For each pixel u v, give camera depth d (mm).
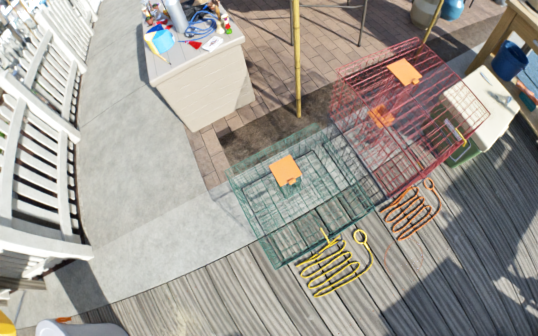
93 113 1663
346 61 1774
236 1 2273
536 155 1336
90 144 1512
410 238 1169
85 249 1057
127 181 1365
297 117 1548
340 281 1089
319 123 1523
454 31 2026
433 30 2007
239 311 1020
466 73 1709
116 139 1523
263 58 1812
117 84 1801
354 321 981
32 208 769
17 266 664
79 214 1238
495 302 895
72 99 1632
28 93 935
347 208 1271
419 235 1174
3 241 427
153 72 1023
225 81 1309
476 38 1999
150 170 1401
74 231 1173
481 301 931
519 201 1185
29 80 974
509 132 1448
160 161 1430
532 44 978
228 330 965
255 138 1487
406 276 1071
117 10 2590
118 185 1351
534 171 1274
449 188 1285
